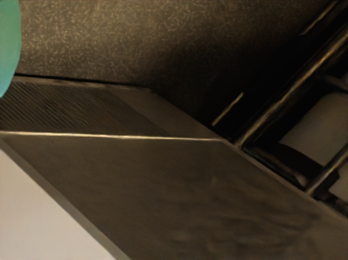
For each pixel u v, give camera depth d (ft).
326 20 6.210
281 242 3.625
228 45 5.683
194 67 5.575
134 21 5.087
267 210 3.938
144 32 5.174
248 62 5.882
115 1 4.933
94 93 4.822
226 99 5.909
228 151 4.608
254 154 5.547
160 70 5.397
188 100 5.677
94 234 3.127
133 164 3.952
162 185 3.815
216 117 5.856
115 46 5.081
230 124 6.053
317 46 6.278
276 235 3.682
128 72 5.236
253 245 3.499
